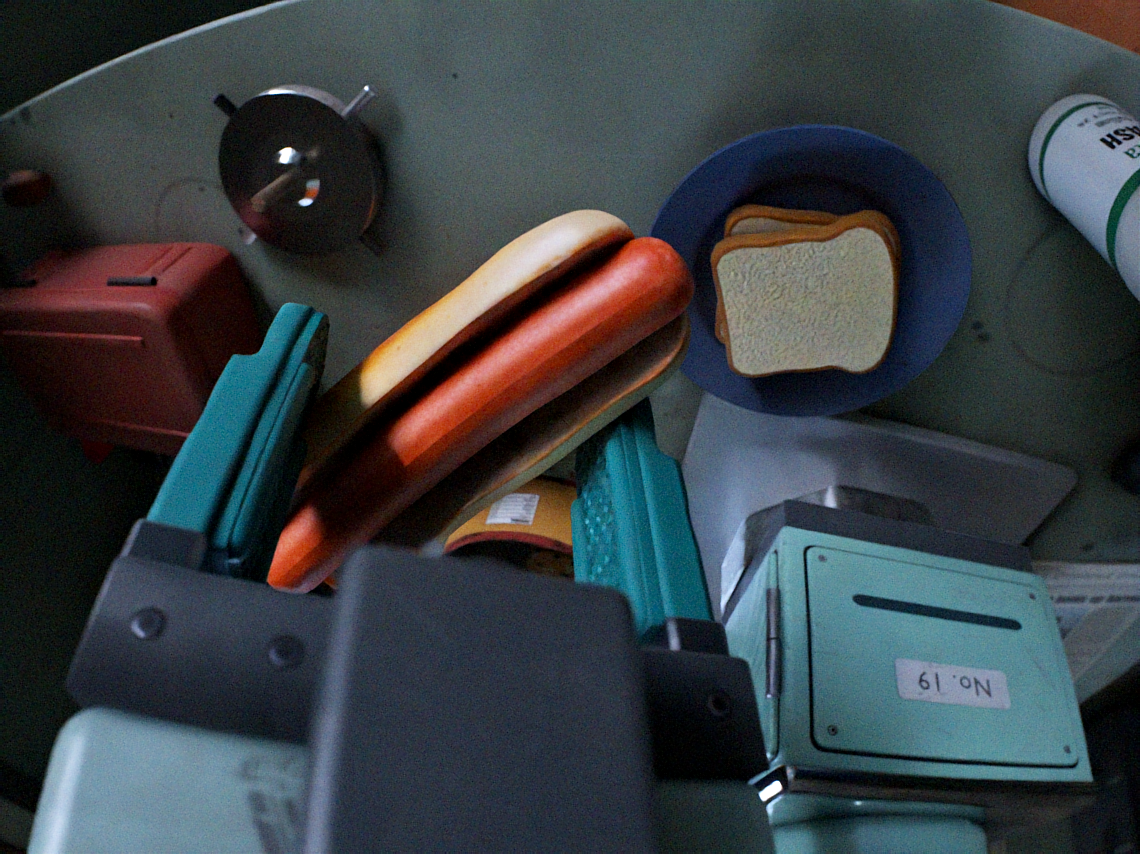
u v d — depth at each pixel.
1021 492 0.400
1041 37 0.191
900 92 0.236
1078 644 0.565
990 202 0.266
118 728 0.054
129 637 0.060
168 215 0.348
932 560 0.351
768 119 0.263
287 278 0.383
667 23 0.235
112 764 0.051
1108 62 0.186
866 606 0.322
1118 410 0.340
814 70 0.239
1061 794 0.253
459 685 0.052
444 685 0.051
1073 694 0.295
